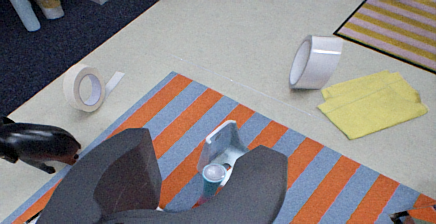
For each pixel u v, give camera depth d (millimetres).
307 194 380
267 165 104
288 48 483
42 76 1517
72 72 358
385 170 395
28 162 336
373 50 479
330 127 423
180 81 455
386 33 489
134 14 1685
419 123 423
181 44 489
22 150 307
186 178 391
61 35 1628
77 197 88
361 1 523
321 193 380
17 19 1682
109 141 118
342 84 448
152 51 484
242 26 504
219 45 488
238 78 460
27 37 1626
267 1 527
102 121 432
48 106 444
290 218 368
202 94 445
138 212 97
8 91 1482
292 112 434
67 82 361
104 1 1717
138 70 469
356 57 474
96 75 395
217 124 423
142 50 485
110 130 422
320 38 366
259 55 478
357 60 471
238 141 358
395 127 421
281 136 414
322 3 523
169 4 527
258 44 488
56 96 451
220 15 515
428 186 385
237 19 510
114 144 115
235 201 85
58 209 85
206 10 520
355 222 365
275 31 498
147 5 1712
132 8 1704
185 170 396
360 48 481
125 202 125
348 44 485
